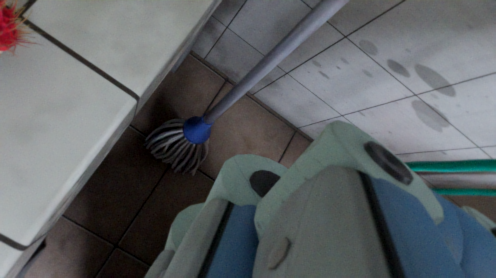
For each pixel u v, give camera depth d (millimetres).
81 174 191
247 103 1127
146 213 968
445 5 505
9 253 171
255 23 790
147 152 995
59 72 192
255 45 869
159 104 1029
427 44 583
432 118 746
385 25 596
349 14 617
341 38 682
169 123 889
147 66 209
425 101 710
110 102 198
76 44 197
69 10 199
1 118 179
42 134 184
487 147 731
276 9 710
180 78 1064
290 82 936
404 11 551
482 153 758
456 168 499
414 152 907
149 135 952
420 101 719
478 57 552
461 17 508
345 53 714
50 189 181
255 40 850
